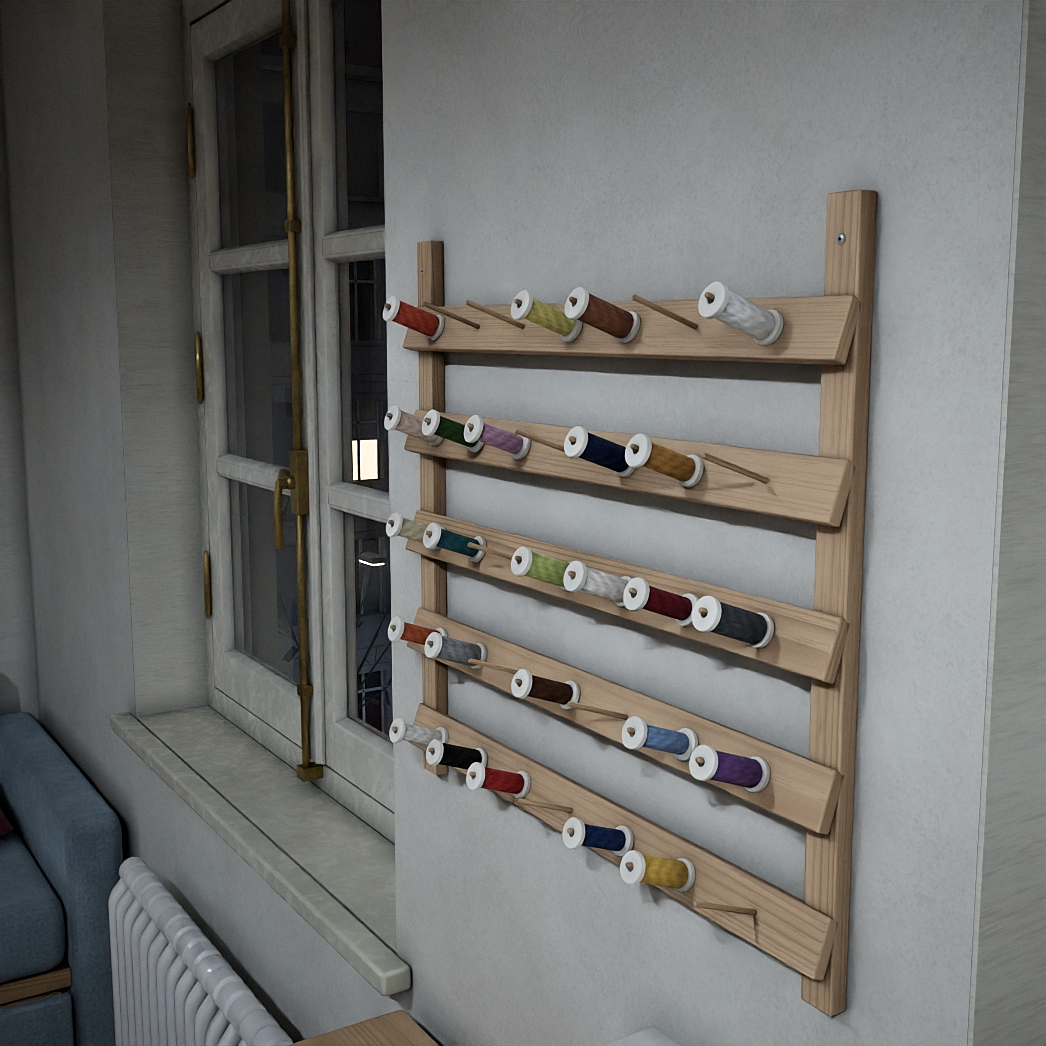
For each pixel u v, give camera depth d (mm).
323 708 2004
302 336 1935
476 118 1216
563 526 1145
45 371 2849
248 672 2291
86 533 2646
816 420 872
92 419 2531
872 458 833
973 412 763
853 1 816
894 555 824
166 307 2365
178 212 2355
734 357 888
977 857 787
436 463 1313
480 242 1227
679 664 1020
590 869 1152
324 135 1852
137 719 2422
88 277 2471
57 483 2836
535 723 1212
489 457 1181
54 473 2853
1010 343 739
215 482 2361
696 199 959
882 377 820
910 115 785
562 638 1161
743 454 905
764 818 949
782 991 947
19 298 3021
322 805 1977
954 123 759
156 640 2432
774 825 940
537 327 1105
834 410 836
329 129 1852
